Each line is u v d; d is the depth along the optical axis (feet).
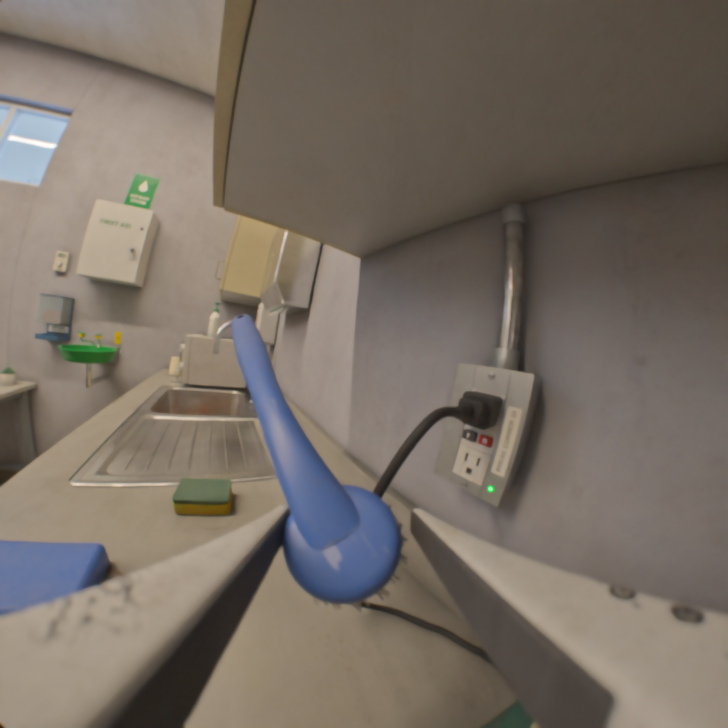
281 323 3.122
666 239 0.288
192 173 3.300
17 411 1.779
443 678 0.338
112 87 1.646
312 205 0.903
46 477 0.552
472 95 0.309
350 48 0.244
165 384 2.753
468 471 0.604
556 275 0.549
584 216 0.460
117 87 1.705
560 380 0.532
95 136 1.852
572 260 0.505
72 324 2.439
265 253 3.423
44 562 0.239
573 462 0.466
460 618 0.545
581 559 0.373
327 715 0.234
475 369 0.618
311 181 0.730
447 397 0.863
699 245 0.227
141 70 1.818
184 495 0.843
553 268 0.555
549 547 0.453
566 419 0.504
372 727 0.214
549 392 0.555
